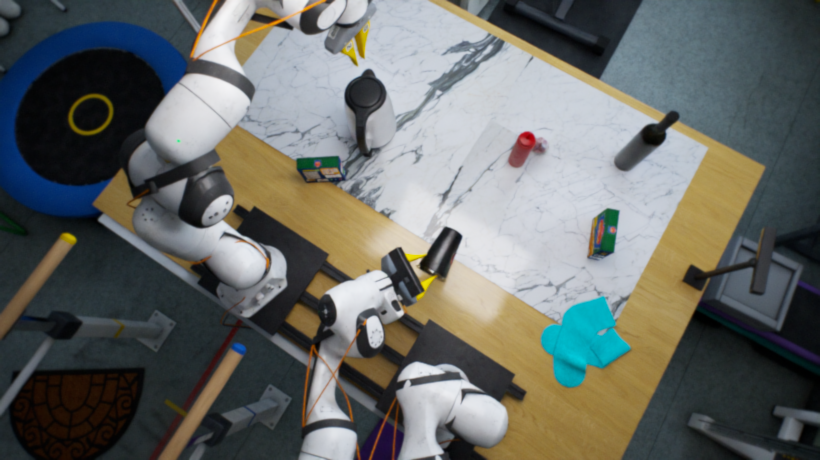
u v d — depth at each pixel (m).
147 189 0.834
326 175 1.540
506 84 1.670
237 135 1.653
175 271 1.544
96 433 2.110
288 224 1.569
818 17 2.533
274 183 1.606
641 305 1.475
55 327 1.597
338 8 0.873
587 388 1.420
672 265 1.502
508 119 1.637
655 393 2.098
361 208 1.576
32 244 2.344
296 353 1.471
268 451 2.083
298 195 1.593
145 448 2.100
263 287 1.415
